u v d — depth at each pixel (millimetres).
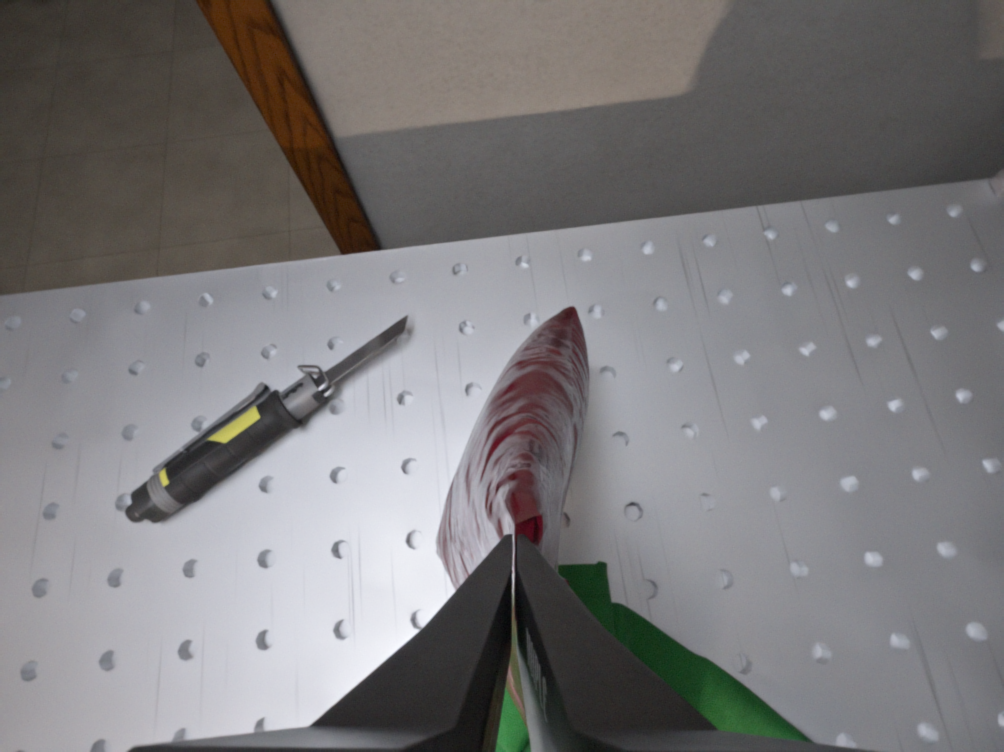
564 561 394
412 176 688
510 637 108
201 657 379
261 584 393
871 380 431
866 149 762
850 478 414
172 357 449
